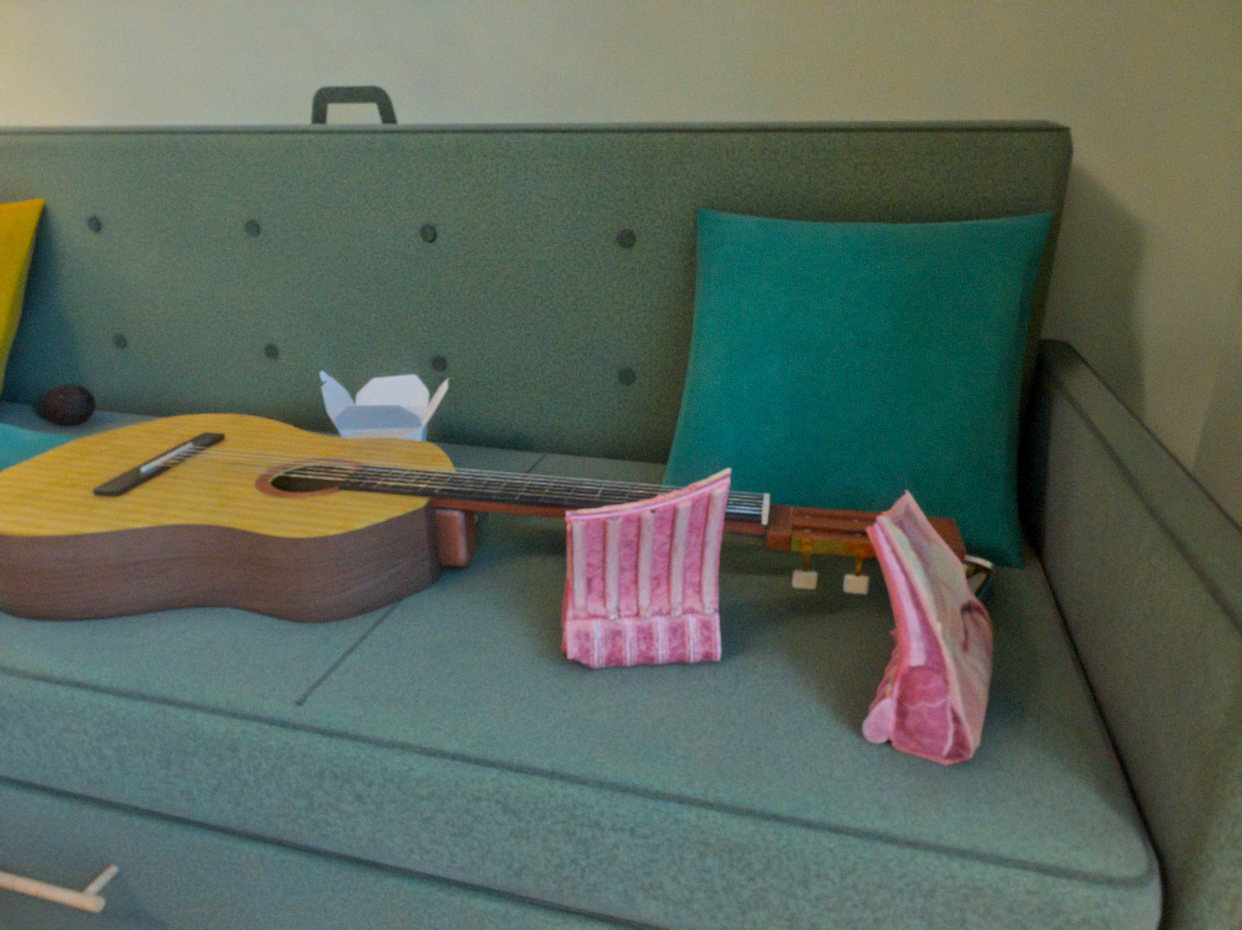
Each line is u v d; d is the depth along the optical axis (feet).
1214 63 3.544
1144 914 1.794
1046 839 1.873
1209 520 2.113
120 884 2.723
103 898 2.776
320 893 2.475
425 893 2.358
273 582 2.665
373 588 2.735
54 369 4.873
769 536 2.629
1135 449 2.581
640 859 2.081
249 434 3.422
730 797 2.011
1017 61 3.721
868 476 3.036
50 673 2.491
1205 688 1.782
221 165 4.143
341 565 2.646
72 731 2.485
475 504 2.823
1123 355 4.021
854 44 3.860
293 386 4.486
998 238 3.132
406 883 2.372
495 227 3.892
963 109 3.838
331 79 4.553
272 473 2.927
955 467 2.971
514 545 3.195
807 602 2.803
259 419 3.599
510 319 4.032
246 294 4.363
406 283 4.107
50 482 2.957
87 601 2.688
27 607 2.695
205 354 4.561
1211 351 3.919
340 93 4.109
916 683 2.042
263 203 4.156
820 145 3.424
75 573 2.649
